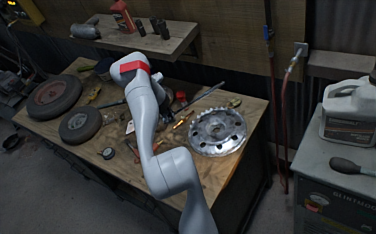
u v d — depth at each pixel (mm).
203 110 1470
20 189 2684
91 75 1993
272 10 1009
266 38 1010
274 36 1089
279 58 1158
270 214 1891
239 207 1628
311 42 1162
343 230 1233
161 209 1588
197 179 582
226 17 1145
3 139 3274
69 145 1585
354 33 1038
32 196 2585
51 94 1834
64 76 1908
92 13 1657
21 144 3121
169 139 1407
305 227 1424
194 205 618
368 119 914
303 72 1151
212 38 1279
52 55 2896
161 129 1446
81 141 1539
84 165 1916
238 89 1682
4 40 3379
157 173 558
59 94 1857
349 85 907
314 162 1045
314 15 1067
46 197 2531
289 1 949
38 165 2828
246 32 1148
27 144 3092
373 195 916
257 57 1219
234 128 1299
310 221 1336
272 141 1883
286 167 1395
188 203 639
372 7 949
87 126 1536
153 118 652
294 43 1057
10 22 2275
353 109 916
